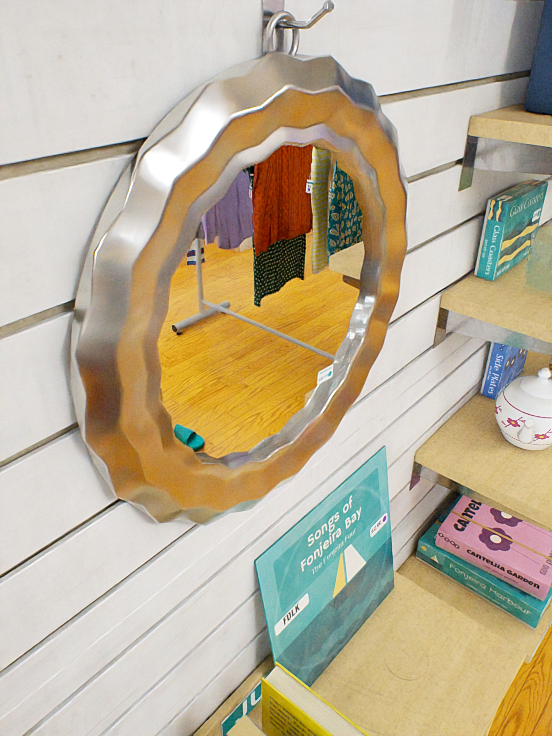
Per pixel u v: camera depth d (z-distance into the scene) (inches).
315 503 33.41
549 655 74.33
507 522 49.01
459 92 29.32
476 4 27.59
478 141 31.98
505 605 46.18
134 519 22.01
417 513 49.08
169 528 23.85
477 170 34.19
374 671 37.69
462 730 34.55
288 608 33.19
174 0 15.71
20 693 20.63
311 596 34.78
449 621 40.77
